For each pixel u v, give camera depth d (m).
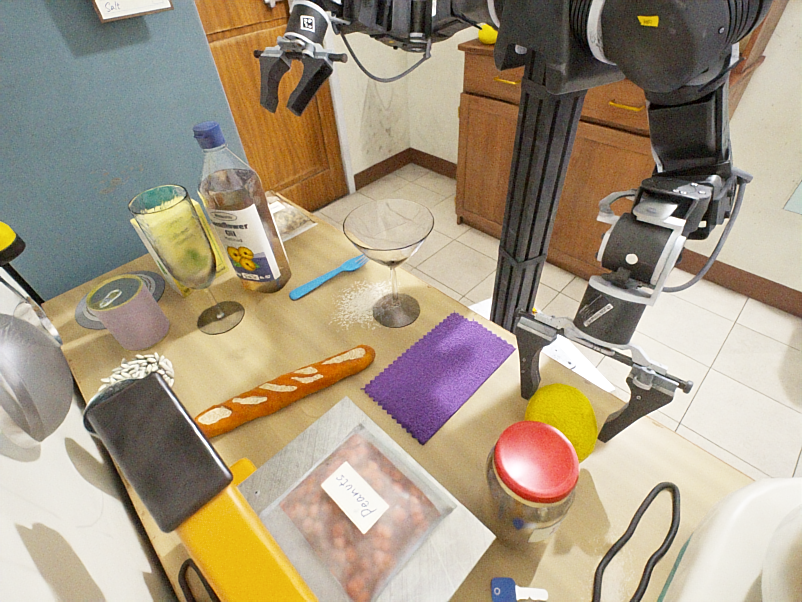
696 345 1.524
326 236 0.792
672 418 1.320
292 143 2.070
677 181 0.421
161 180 0.791
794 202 1.412
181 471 0.250
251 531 0.250
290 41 0.593
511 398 0.512
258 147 1.951
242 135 1.868
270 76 0.623
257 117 1.878
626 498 0.419
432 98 2.333
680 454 0.448
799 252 1.482
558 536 0.398
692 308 1.659
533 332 0.446
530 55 0.525
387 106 2.378
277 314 0.645
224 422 0.488
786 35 1.221
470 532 0.340
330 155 2.268
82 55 0.625
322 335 0.607
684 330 1.579
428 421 0.489
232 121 0.835
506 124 1.636
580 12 0.414
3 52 0.564
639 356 0.390
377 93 2.282
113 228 0.770
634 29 0.368
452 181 2.533
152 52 0.686
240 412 0.494
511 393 0.517
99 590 0.295
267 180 2.068
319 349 0.588
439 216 2.257
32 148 0.634
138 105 0.707
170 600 0.399
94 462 0.466
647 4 0.342
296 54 0.612
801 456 1.206
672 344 1.534
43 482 0.327
